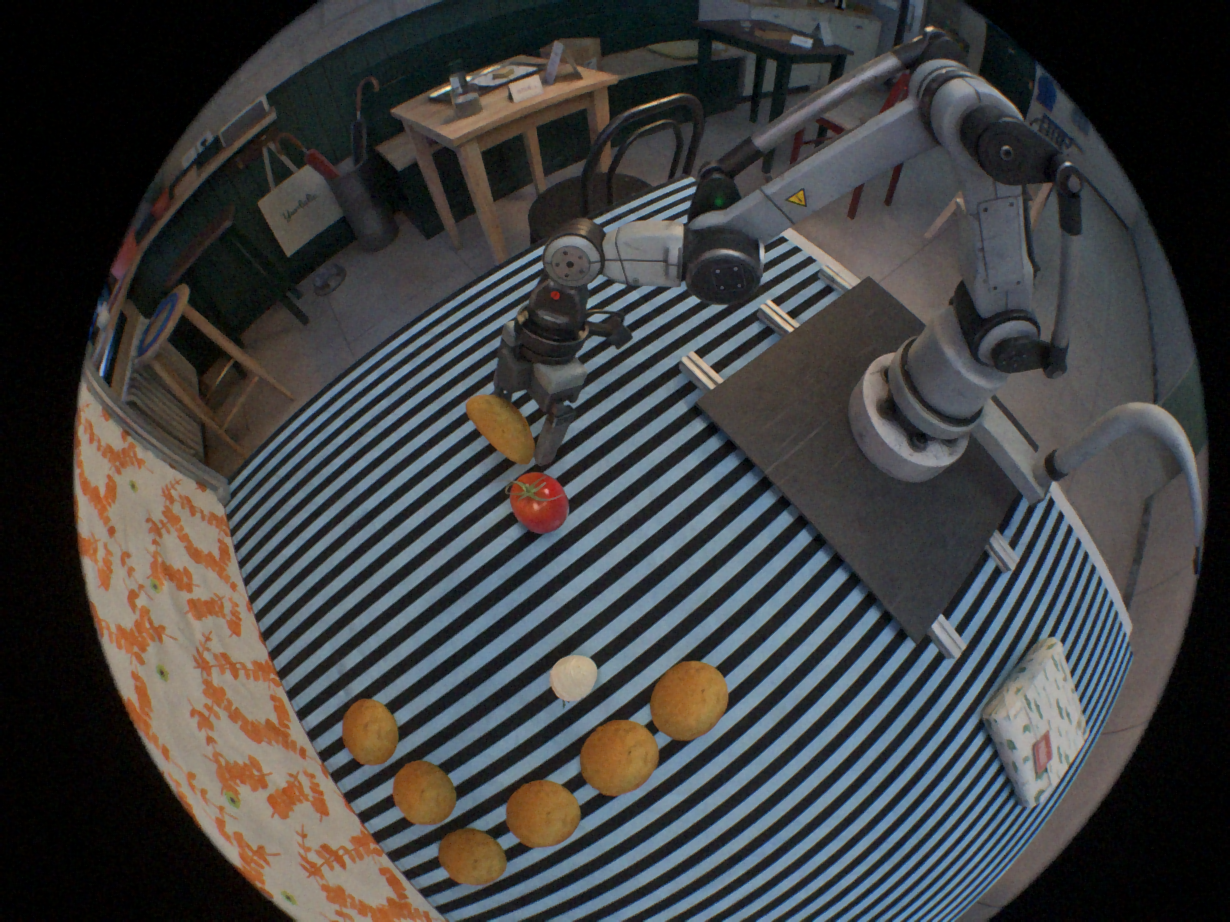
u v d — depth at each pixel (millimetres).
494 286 606
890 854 316
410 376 550
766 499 479
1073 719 298
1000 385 317
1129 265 2159
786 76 1422
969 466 459
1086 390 1484
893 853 316
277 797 248
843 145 203
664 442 506
